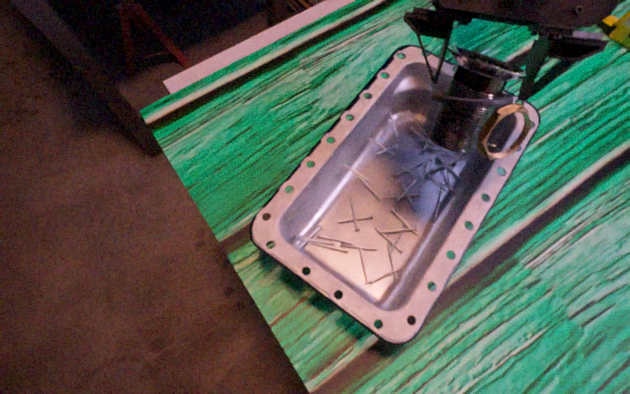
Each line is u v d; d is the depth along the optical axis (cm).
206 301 121.8
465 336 41.6
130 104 127.2
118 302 121.7
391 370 40.3
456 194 47.9
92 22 142.3
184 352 115.7
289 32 60.3
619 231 46.5
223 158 50.7
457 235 37.9
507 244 45.8
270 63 57.4
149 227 132.0
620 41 58.1
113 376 113.1
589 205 47.8
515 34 59.6
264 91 55.3
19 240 130.3
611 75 56.1
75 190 137.8
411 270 43.7
